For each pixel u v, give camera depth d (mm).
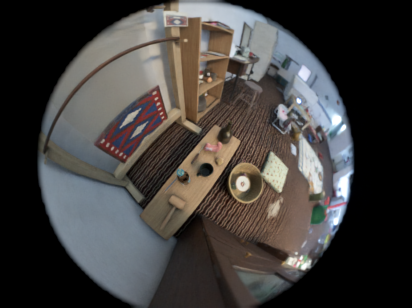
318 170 950
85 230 139
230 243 373
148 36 220
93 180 473
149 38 243
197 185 668
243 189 864
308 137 1313
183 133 1165
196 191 654
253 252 338
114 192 653
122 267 139
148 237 510
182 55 482
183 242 513
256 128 1235
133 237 398
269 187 942
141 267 215
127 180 886
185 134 1160
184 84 776
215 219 841
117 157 613
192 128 1121
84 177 379
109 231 281
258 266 152
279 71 2090
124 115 477
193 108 1016
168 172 999
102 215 329
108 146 488
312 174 975
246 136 1175
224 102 1402
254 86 972
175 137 1145
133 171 991
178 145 1108
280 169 905
